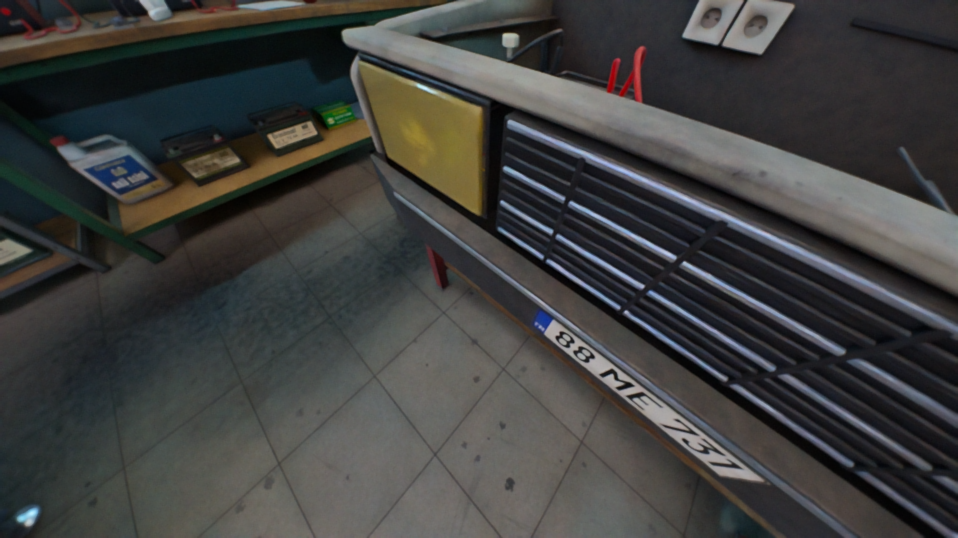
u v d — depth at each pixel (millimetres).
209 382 802
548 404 805
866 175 510
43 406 726
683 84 639
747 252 187
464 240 423
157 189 1108
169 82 1176
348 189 1465
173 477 649
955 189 434
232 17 856
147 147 1234
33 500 592
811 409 222
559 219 304
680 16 568
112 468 650
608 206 248
